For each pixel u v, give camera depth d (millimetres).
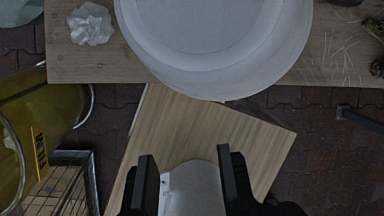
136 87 1402
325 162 1654
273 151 680
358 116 1421
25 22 862
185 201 539
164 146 643
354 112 1489
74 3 492
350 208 1784
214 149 659
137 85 1400
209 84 210
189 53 194
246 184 131
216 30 186
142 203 128
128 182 145
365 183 1747
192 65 194
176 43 193
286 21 180
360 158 1684
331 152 1641
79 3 493
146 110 616
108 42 519
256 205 115
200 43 190
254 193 704
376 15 566
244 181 132
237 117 645
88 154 1394
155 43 195
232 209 116
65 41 508
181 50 194
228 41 187
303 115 1552
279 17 177
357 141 1646
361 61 590
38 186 1297
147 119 622
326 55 576
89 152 1381
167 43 195
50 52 509
